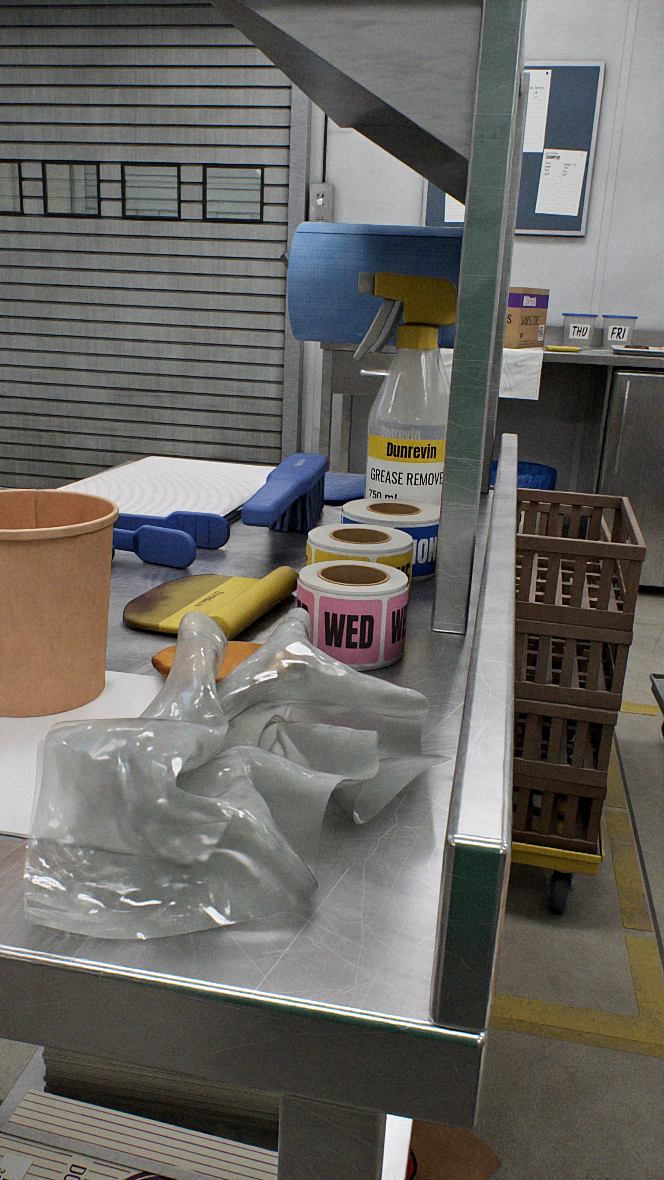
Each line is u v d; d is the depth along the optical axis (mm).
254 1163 850
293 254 1024
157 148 4008
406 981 313
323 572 594
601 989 1524
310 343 4185
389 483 820
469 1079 296
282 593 671
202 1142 868
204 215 4051
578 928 1671
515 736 1699
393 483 818
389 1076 302
